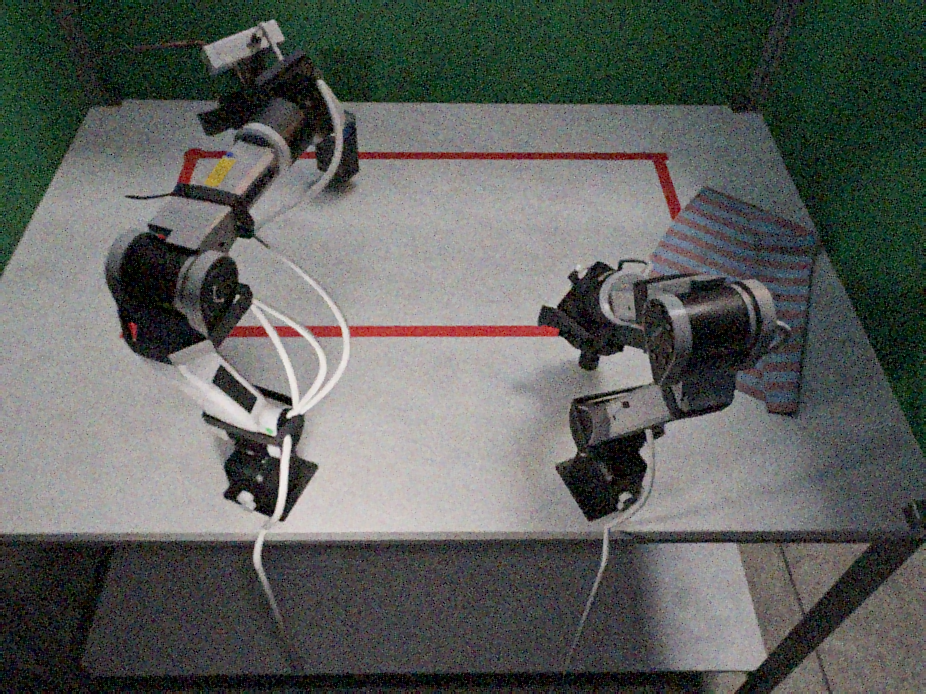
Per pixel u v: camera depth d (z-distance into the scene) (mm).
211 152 1459
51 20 1397
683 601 1591
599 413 863
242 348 1150
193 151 1460
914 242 1069
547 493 1002
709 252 1304
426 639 1531
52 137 1400
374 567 1626
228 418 841
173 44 897
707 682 1710
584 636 1541
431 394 1102
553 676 1712
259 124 737
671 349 635
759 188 1420
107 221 1328
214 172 709
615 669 1501
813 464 1039
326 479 1010
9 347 1143
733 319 637
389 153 1468
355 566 1626
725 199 1396
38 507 976
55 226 1317
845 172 1251
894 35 1119
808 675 1724
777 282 1259
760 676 1474
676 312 630
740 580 1623
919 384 1057
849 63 1241
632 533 976
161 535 963
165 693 1674
